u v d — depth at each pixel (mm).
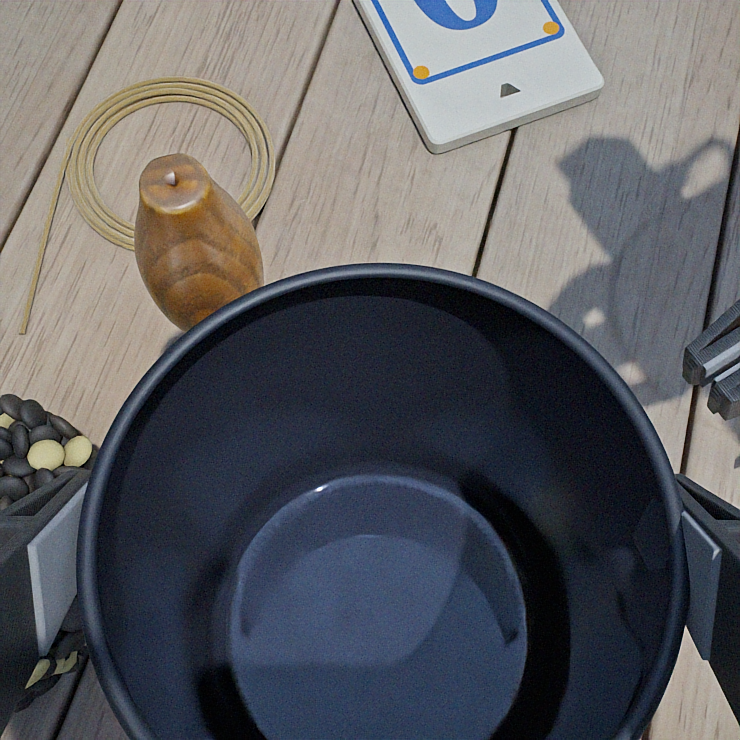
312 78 374
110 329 329
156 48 376
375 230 346
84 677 285
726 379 152
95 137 358
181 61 374
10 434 281
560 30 372
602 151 361
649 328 333
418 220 348
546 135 364
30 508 124
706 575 113
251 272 189
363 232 346
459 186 354
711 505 125
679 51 380
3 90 367
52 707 282
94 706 282
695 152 362
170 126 362
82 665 290
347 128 364
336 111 367
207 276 180
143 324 330
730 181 364
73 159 351
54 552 118
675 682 288
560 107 364
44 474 273
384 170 357
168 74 372
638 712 112
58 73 370
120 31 379
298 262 341
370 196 352
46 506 122
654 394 323
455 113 357
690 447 318
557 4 378
